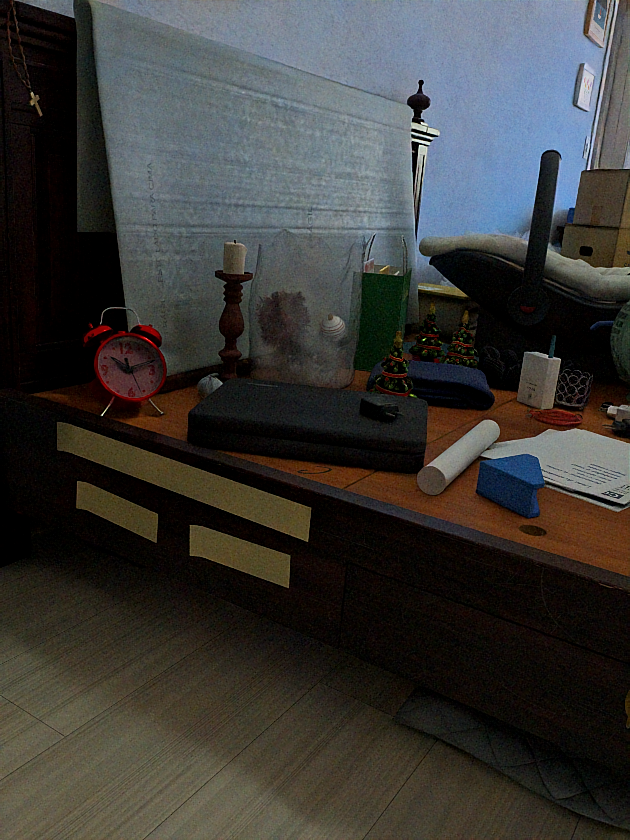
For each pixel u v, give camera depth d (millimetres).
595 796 882
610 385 1802
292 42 1872
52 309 1366
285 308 1455
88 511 1201
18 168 1240
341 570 948
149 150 1344
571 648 801
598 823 891
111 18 1241
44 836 812
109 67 1249
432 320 1827
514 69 3134
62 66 1268
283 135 1687
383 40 2226
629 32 4946
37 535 1498
